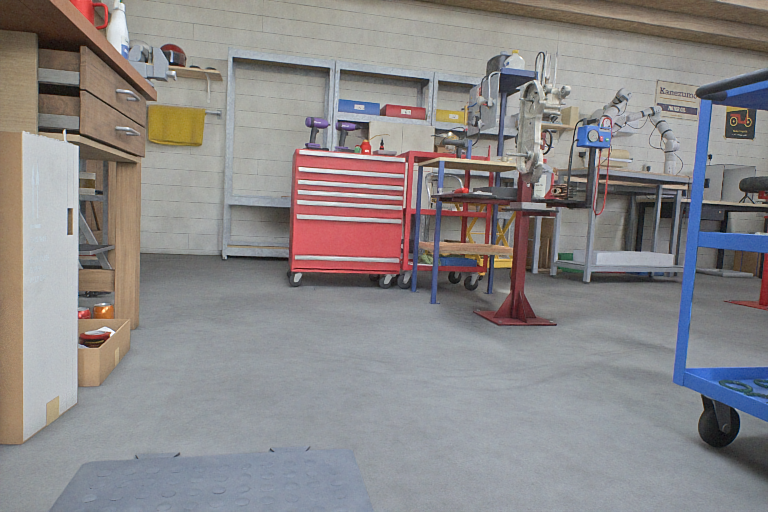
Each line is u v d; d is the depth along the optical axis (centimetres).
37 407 105.6
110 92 145.3
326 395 136.3
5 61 120.2
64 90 132.6
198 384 139.4
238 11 470.6
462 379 155.7
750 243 102.4
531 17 531.6
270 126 485.7
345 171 312.3
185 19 461.7
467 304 289.5
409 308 267.8
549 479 98.2
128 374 144.4
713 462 109.1
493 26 523.9
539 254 485.8
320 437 111.0
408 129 471.5
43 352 106.8
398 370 161.3
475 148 531.4
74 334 119.2
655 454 111.4
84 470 91.7
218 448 103.6
